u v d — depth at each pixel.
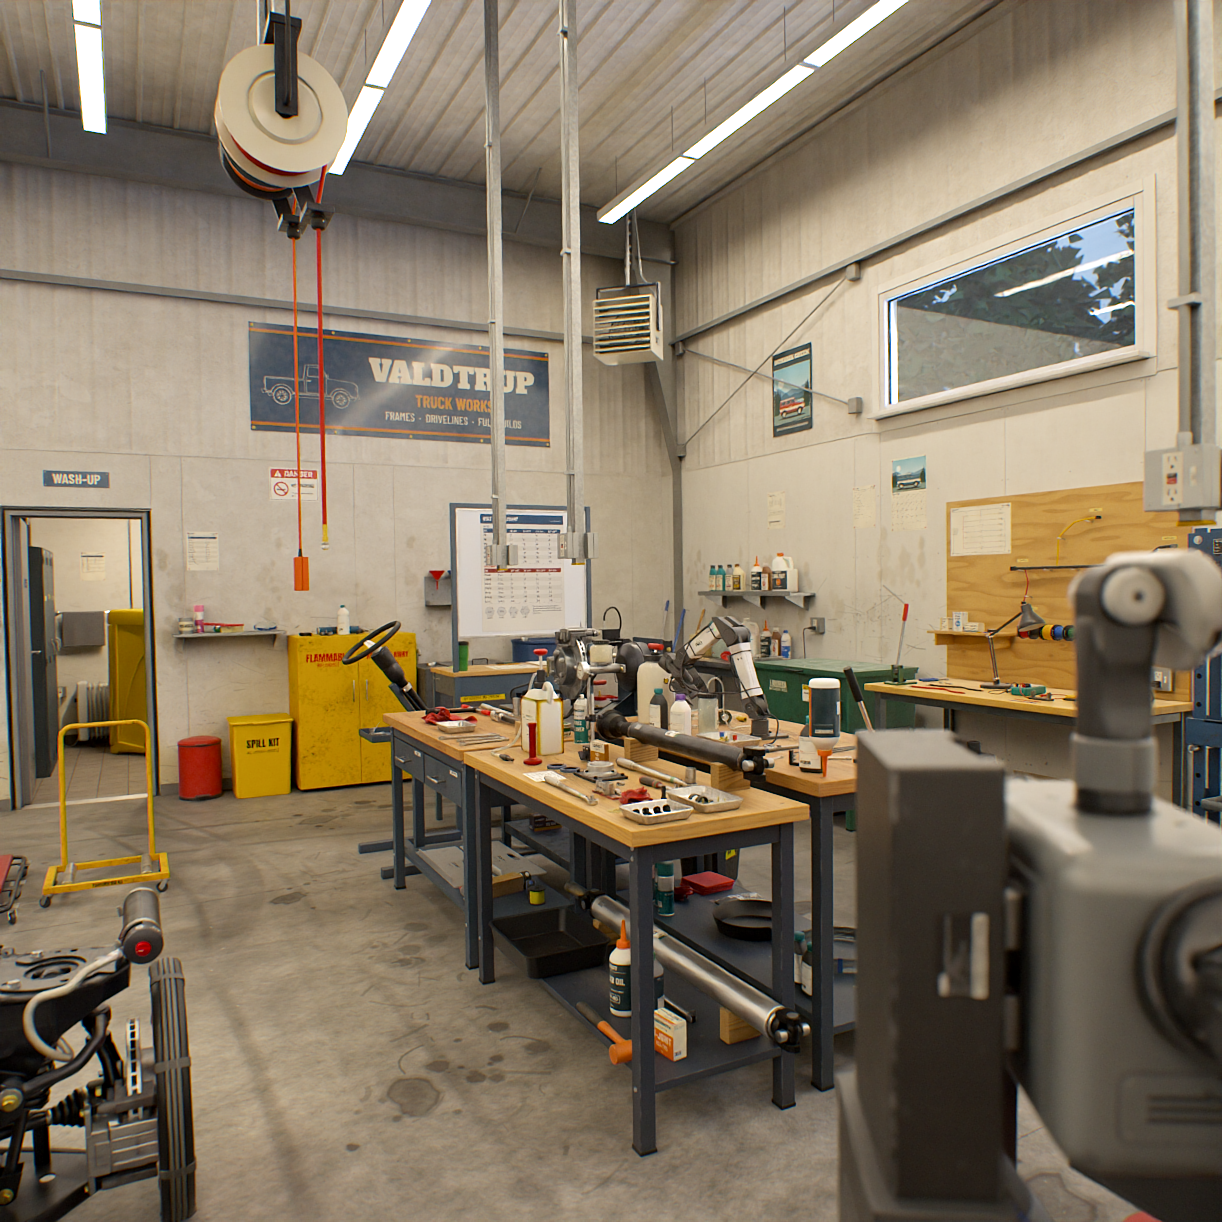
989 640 5.042
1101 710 0.777
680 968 2.836
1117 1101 0.668
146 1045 2.992
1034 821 0.780
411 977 3.510
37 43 5.302
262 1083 2.756
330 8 5.029
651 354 7.448
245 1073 2.814
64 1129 2.516
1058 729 4.942
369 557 7.342
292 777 7.041
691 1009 2.814
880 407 6.041
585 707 3.594
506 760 3.267
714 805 2.478
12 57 5.409
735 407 7.480
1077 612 0.803
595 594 8.255
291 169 3.002
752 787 2.789
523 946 3.321
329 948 3.804
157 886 4.531
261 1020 3.165
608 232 7.919
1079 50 4.701
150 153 6.313
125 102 5.985
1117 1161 0.671
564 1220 2.139
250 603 6.946
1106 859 0.675
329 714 6.780
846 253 6.279
